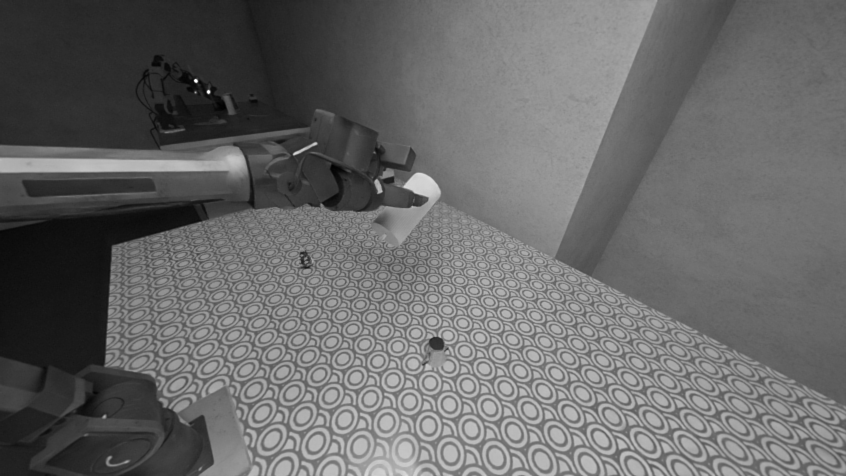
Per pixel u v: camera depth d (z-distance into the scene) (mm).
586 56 660
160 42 2367
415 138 1266
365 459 390
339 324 579
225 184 251
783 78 900
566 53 689
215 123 2025
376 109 1427
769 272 1079
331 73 1662
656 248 1343
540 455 400
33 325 1543
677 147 1156
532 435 421
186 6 2369
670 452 408
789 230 1003
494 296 659
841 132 855
